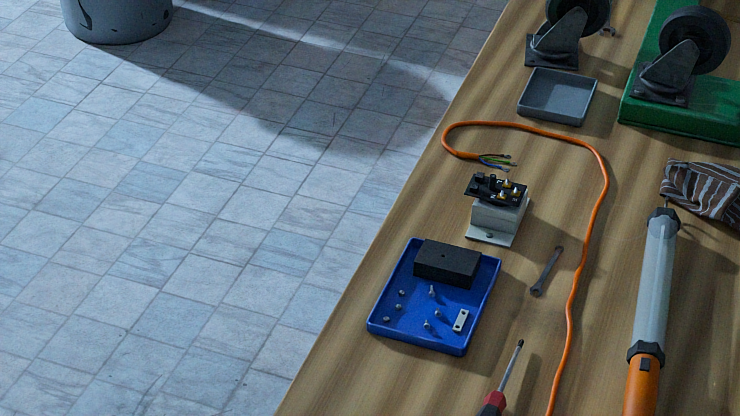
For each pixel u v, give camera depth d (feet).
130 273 9.042
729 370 4.277
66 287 8.895
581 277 4.669
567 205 5.044
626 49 6.132
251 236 9.440
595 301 4.557
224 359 8.332
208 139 10.519
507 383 4.196
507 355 4.309
